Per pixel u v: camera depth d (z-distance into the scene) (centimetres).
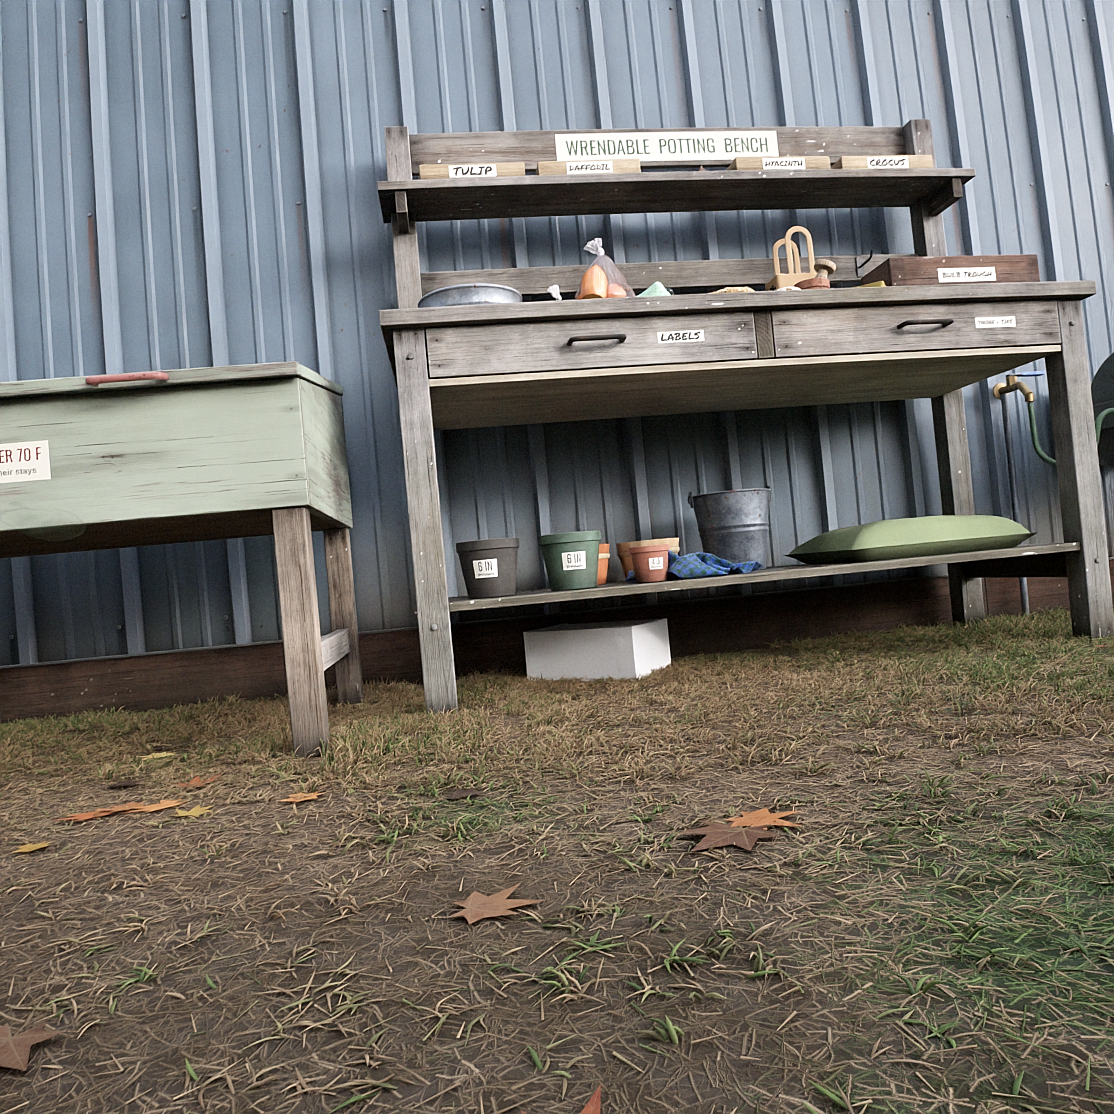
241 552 244.2
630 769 117.2
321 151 251.2
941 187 251.2
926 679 171.7
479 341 187.5
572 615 255.7
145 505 149.4
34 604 238.0
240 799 122.8
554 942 67.1
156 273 244.4
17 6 240.8
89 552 239.8
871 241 272.8
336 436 204.5
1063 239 281.9
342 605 216.7
